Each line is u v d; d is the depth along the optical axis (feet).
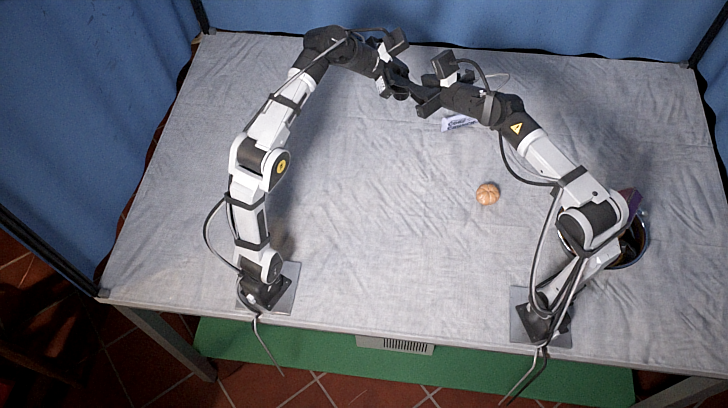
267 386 6.648
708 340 3.858
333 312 4.050
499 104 3.017
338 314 4.041
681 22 4.927
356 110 5.093
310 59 3.160
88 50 3.934
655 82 5.169
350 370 5.957
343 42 3.221
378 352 6.053
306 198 4.591
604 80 5.202
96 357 6.901
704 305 3.995
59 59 3.561
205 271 4.259
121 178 4.463
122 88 4.417
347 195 4.595
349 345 6.104
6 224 3.180
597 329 3.923
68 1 3.664
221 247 4.367
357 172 4.717
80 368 6.832
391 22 5.422
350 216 4.485
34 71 3.358
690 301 4.014
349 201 4.563
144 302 4.136
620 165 4.675
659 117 4.942
